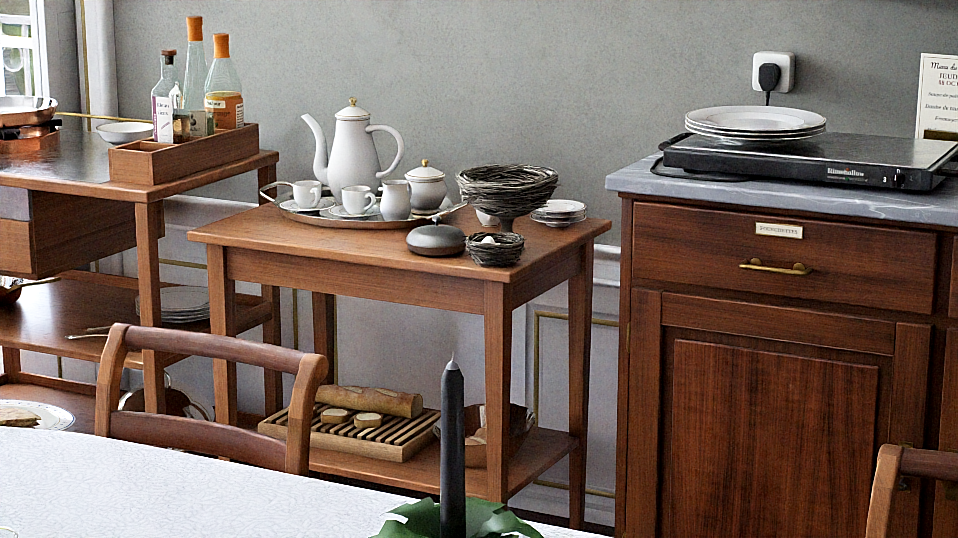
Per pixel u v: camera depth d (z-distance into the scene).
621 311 3.384
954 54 3.527
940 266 3.082
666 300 3.310
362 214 3.773
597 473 4.113
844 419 3.206
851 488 3.230
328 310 4.106
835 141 3.349
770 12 3.678
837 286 3.152
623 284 3.369
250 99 4.320
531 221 3.769
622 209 3.334
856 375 3.176
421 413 3.910
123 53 4.464
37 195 3.936
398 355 4.290
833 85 3.653
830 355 3.197
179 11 4.357
